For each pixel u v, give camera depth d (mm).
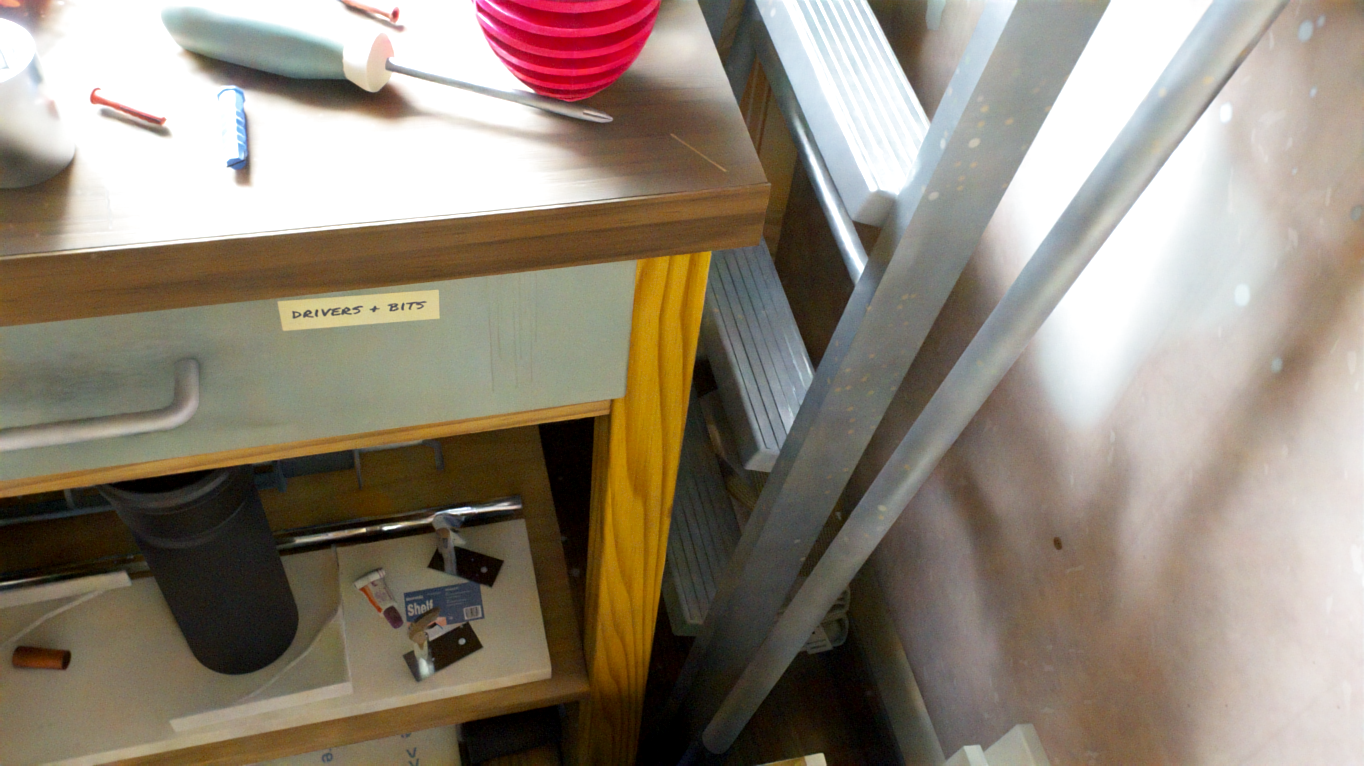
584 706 1054
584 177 515
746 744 1205
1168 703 754
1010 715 968
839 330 742
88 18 552
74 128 509
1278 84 595
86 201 485
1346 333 573
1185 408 696
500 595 996
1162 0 670
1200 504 695
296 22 518
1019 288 632
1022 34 576
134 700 924
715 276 933
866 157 678
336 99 533
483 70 552
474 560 1010
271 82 536
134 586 979
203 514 766
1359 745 604
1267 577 649
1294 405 612
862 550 805
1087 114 752
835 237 871
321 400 612
